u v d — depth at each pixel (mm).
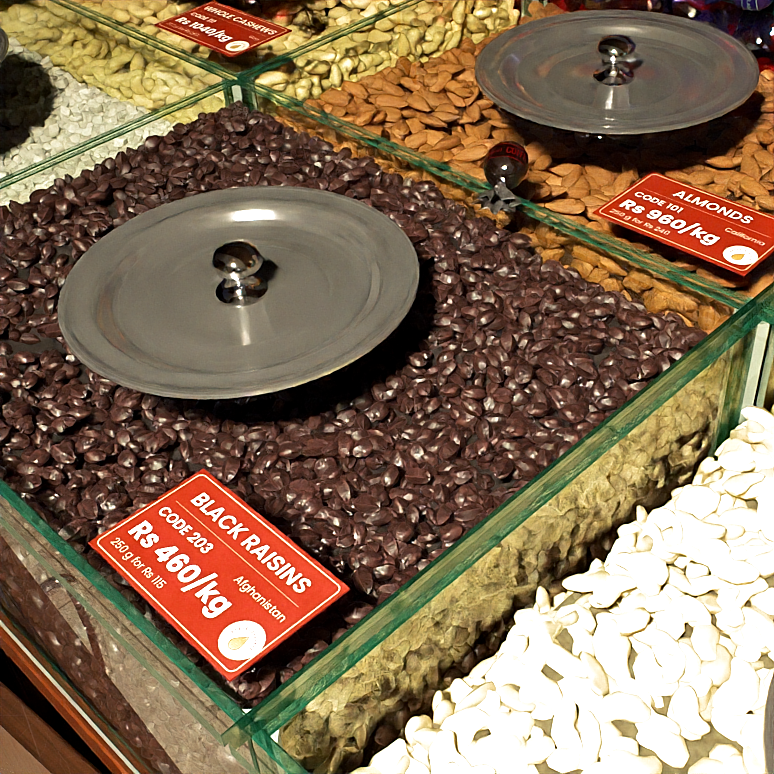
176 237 631
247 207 641
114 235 623
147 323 575
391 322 546
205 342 559
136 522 456
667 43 794
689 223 601
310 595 422
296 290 588
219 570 434
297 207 637
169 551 443
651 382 507
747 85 719
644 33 803
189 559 439
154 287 599
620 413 498
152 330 570
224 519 454
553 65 778
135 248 616
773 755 359
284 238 630
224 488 468
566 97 741
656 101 729
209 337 562
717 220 602
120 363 535
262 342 556
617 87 744
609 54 734
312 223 634
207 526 452
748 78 727
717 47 765
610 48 734
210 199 648
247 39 821
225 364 546
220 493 466
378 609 419
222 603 421
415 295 565
